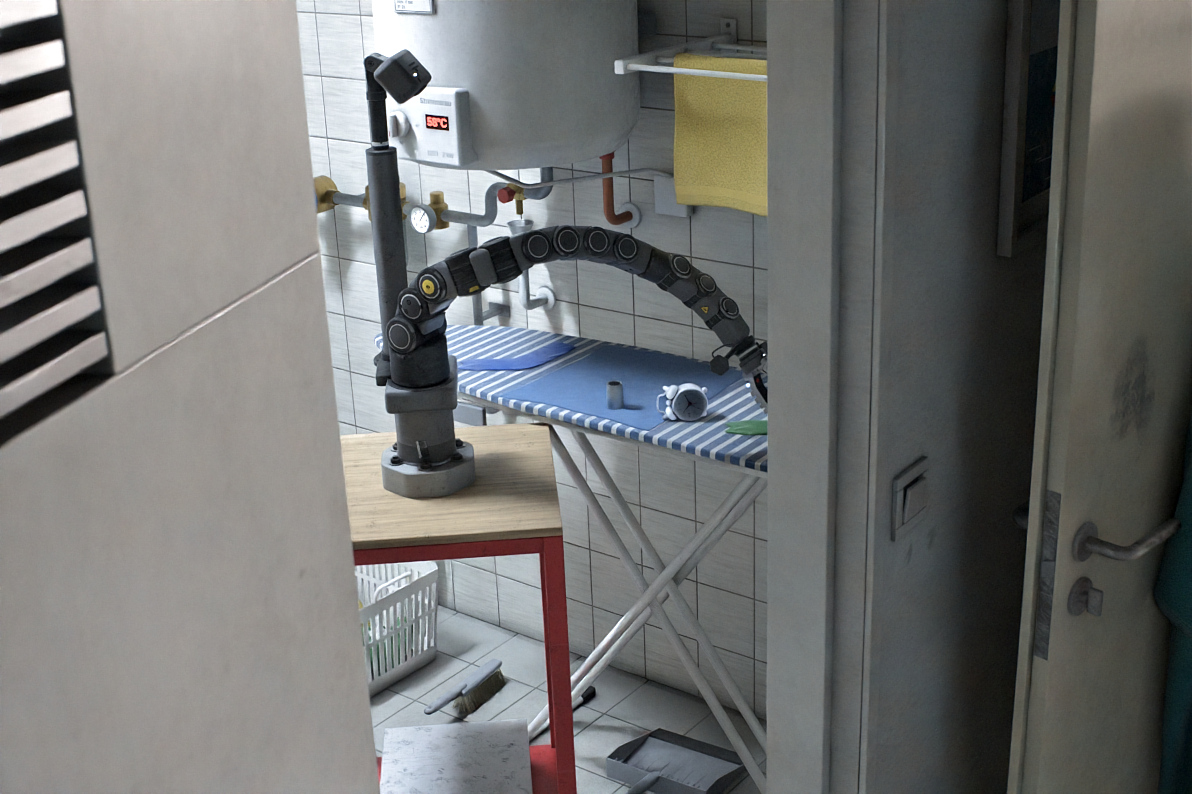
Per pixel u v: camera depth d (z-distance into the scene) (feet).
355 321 12.867
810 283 5.996
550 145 9.293
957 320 6.626
